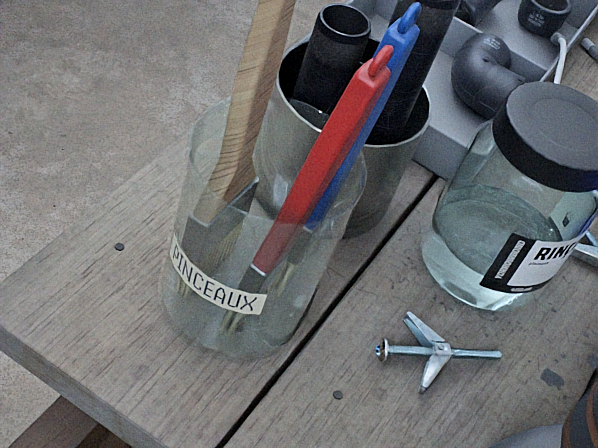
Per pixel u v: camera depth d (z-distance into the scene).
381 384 0.542
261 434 0.502
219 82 1.482
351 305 0.576
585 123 0.535
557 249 0.550
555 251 0.551
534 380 0.572
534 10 0.802
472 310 0.597
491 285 0.574
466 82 0.706
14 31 1.444
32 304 0.521
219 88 1.472
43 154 1.292
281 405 0.517
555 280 0.633
